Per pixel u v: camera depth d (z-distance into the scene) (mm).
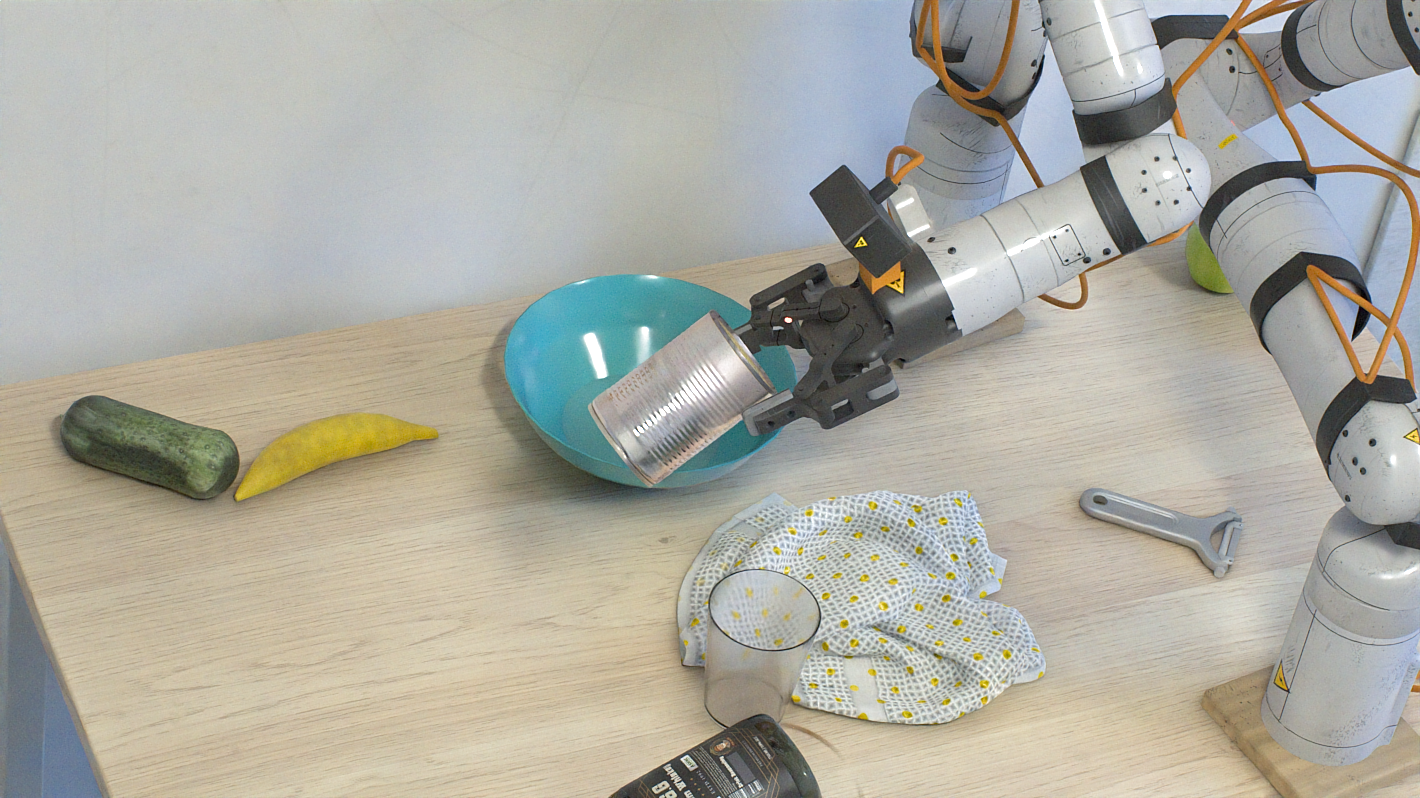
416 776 2664
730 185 3128
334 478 2884
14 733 3104
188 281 2953
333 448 2875
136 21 2752
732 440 2960
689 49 2999
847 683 2785
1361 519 2606
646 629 2807
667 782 2564
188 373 2952
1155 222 2503
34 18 2713
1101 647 2860
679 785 2560
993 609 2843
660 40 2979
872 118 3141
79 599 2751
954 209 3008
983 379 3080
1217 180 2764
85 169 2830
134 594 2762
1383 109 3407
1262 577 2945
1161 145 2502
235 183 2901
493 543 2854
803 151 3135
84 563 2779
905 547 2864
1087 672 2838
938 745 2758
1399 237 3527
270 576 2795
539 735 2710
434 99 2924
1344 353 2631
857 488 2958
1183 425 3071
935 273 2503
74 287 2909
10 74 2739
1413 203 2630
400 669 2741
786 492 2943
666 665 2781
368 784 2652
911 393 3054
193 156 2865
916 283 2502
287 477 2857
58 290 2904
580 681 2757
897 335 2502
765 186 3146
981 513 2956
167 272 2937
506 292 3108
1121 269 3216
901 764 2738
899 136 3170
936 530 2894
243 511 2843
